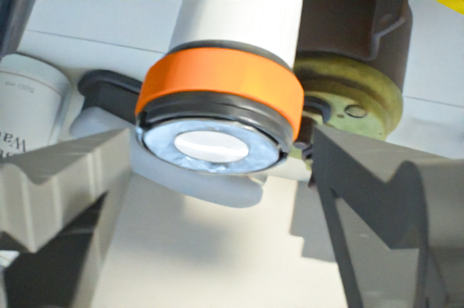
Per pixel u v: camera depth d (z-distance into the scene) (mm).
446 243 115
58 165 152
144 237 658
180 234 663
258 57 315
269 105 311
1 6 441
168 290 642
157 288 642
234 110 304
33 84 573
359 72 429
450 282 107
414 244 131
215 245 663
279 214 682
